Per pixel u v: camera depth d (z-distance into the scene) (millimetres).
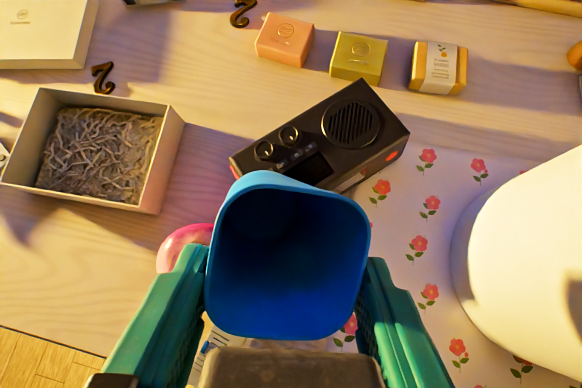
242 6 499
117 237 416
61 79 480
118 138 436
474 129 433
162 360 95
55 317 395
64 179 420
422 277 388
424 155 426
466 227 366
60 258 413
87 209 428
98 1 511
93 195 418
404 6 487
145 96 467
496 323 316
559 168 248
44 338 389
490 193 367
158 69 477
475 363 362
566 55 455
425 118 440
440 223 403
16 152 403
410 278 388
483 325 349
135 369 90
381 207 412
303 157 364
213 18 496
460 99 445
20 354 1158
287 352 63
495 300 299
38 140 430
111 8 509
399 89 452
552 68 451
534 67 452
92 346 384
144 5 507
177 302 116
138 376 89
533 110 436
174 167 437
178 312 112
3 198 436
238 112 454
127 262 408
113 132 439
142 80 474
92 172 424
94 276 405
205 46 484
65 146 437
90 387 84
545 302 233
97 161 429
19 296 403
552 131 428
